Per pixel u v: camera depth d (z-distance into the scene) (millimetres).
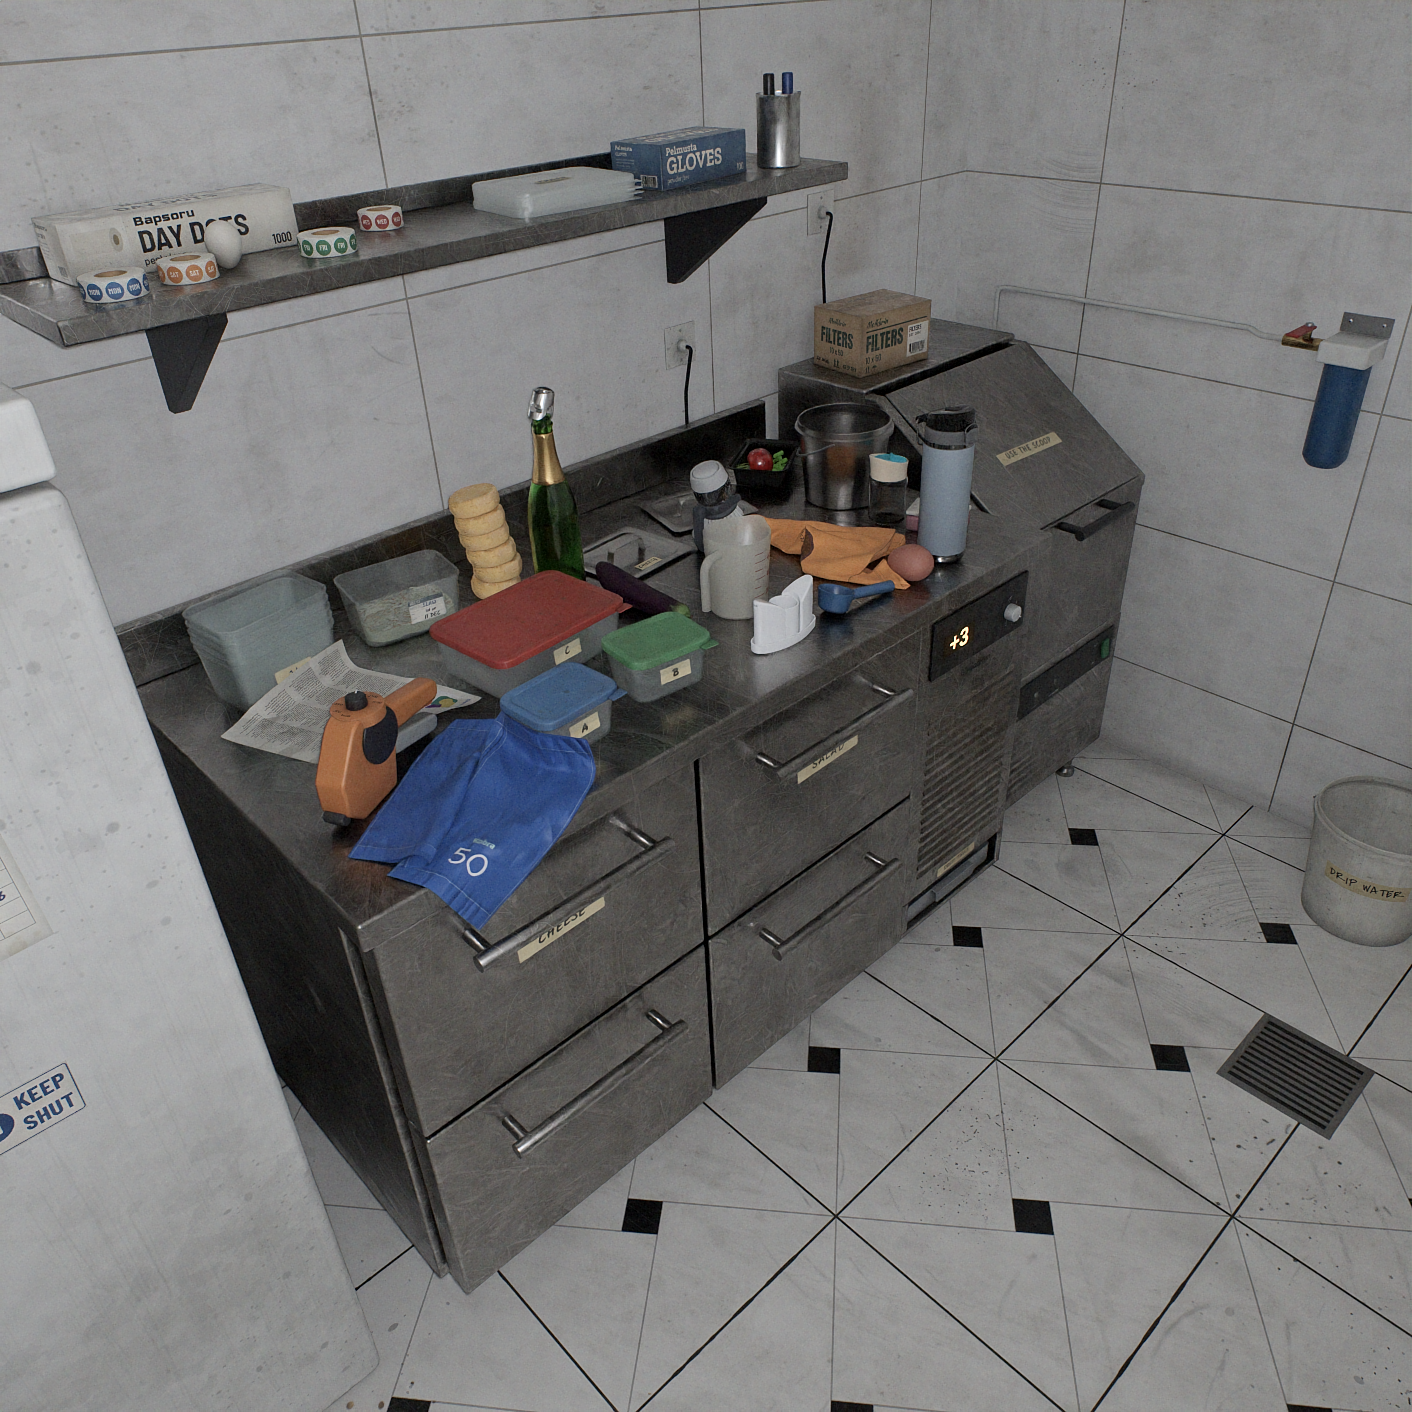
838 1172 1942
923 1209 1878
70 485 1548
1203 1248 1802
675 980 1708
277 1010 1769
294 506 1782
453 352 1874
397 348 1804
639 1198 1917
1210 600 2588
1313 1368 1644
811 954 1968
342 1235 1882
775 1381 1660
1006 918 2435
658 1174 1953
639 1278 1799
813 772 1757
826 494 2091
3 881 1016
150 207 1411
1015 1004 2236
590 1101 1565
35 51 1347
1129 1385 1635
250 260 1460
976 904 2475
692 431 2256
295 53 1543
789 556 1949
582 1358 1699
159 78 1445
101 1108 1173
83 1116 1162
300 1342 1518
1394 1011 2182
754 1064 2140
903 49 2327
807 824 1802
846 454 2031
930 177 2529
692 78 1999
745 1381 1662
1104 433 2457
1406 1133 1960
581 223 1636
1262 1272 1766
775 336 2378
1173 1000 2227
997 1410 1615
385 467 1866
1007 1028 2187
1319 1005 2202
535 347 1981
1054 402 2435
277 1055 1932
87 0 1364
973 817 2233
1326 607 2402
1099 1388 1634
